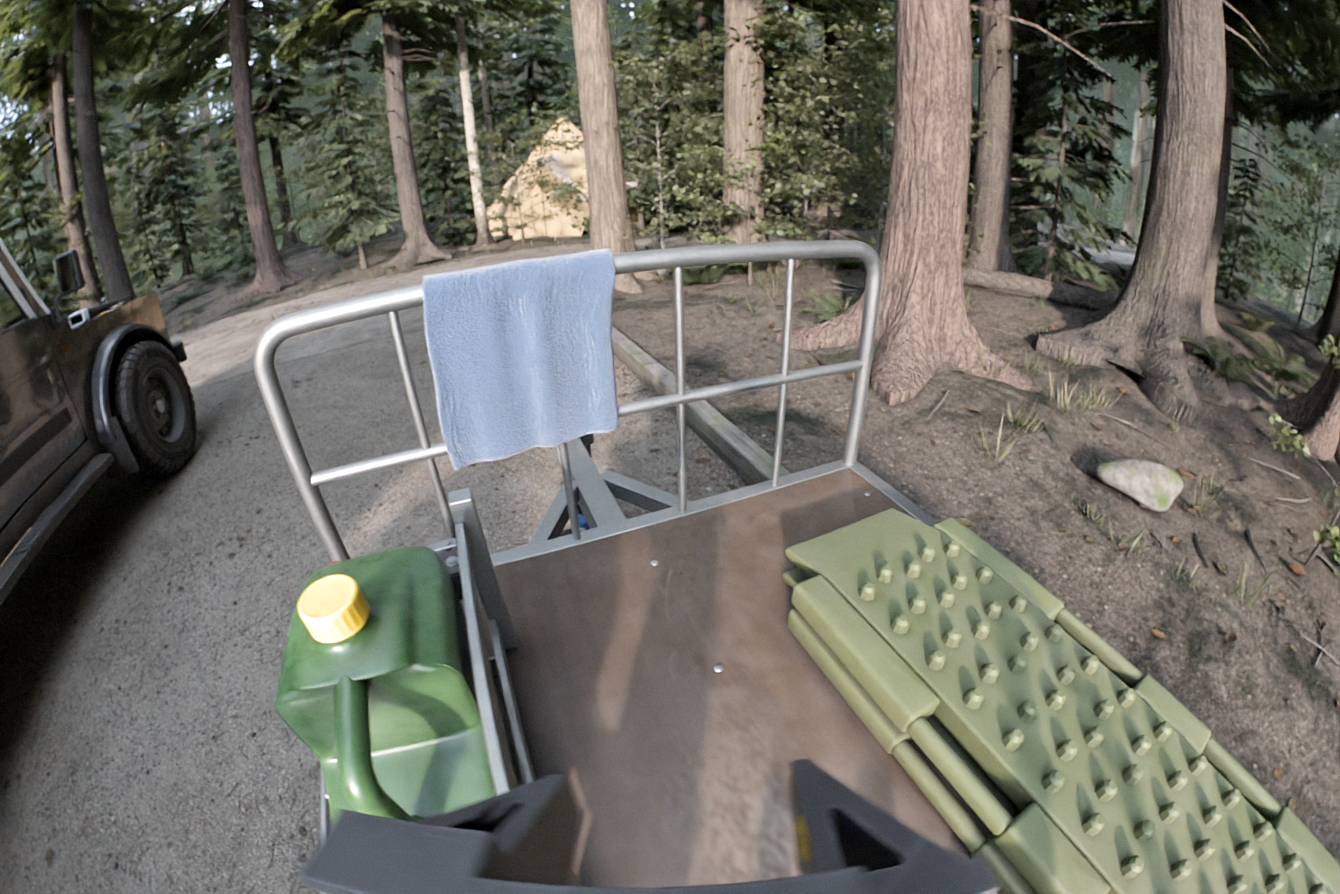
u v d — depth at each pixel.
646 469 2.156
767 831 0.410
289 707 0.284
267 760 0.972
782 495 0.896
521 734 0.453
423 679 0.315
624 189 5.150
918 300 2.767
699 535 0.812
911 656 0.484
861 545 0.658
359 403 2.974
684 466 0.821
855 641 0.510
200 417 3.042
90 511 1.950
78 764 0.761
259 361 0.498
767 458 1.973
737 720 0.525
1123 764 0.317
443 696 0.329
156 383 2.213
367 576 0.379
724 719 0.527
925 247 2.643
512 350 0.621
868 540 0.667
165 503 2.023
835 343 3.202
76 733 0.846
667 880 0.374
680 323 0.699
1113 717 0.364
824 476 0.942
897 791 0.427
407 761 0.333
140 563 1.600
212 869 0.678
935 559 0.608
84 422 1.564
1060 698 0.388
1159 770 0.296
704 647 0.619
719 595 0.697
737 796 0.446
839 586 0.584
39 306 1.238
